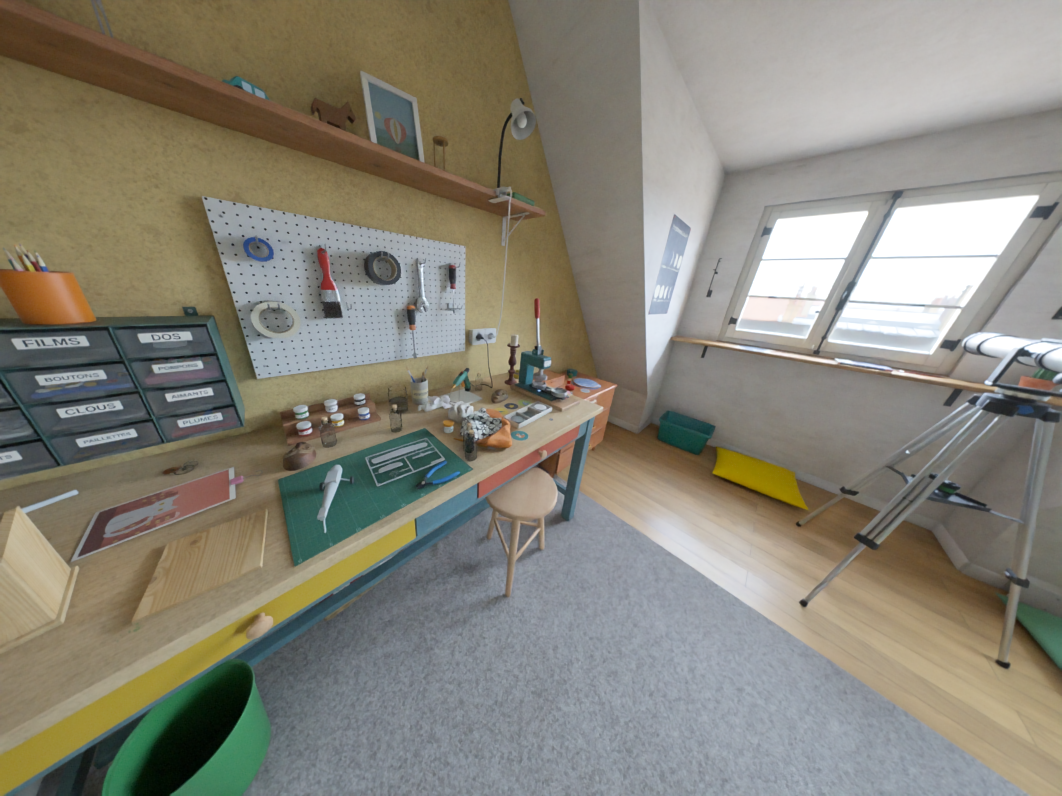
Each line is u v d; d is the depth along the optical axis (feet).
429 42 2.864
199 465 2.293
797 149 5.165
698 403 7.756
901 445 5.290
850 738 2.600
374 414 3.282
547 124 4.038
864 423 5.577
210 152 2.106
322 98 2.440
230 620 1.348
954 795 2.330
